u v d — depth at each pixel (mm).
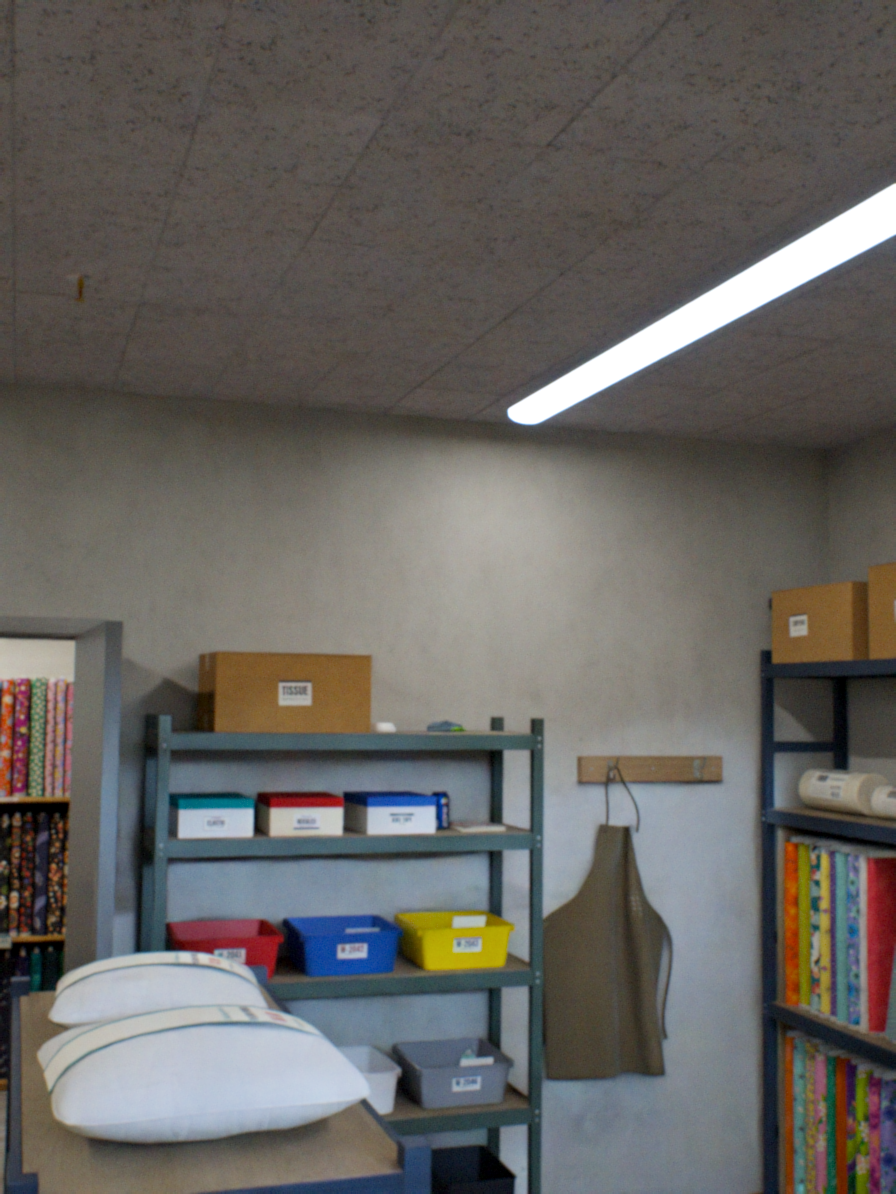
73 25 1938
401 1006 4401
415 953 4172
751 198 2571
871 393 4155
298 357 3804
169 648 4250
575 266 2983
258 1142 1727
